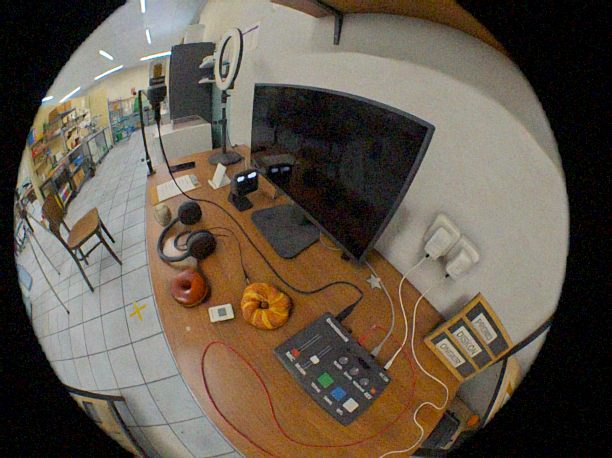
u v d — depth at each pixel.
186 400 0.502
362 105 0.213
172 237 0.456
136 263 1.065
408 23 0.133
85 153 1.644
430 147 0.296
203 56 0.966
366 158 0.251
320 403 0.195
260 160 0.531
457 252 0.285
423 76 0.216
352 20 0.233
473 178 0.228
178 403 0.466
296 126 0.348
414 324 0.345
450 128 0.233
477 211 0.239
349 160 0.279
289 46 0.458
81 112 1.185
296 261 0.468
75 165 1.357
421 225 0.386
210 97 1.345
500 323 0.135
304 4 0.207
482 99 0.124
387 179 0.235
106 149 2.686
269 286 0.369
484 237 0.232
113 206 1.460
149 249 0.408
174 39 1.894
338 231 0.364
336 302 0.392
